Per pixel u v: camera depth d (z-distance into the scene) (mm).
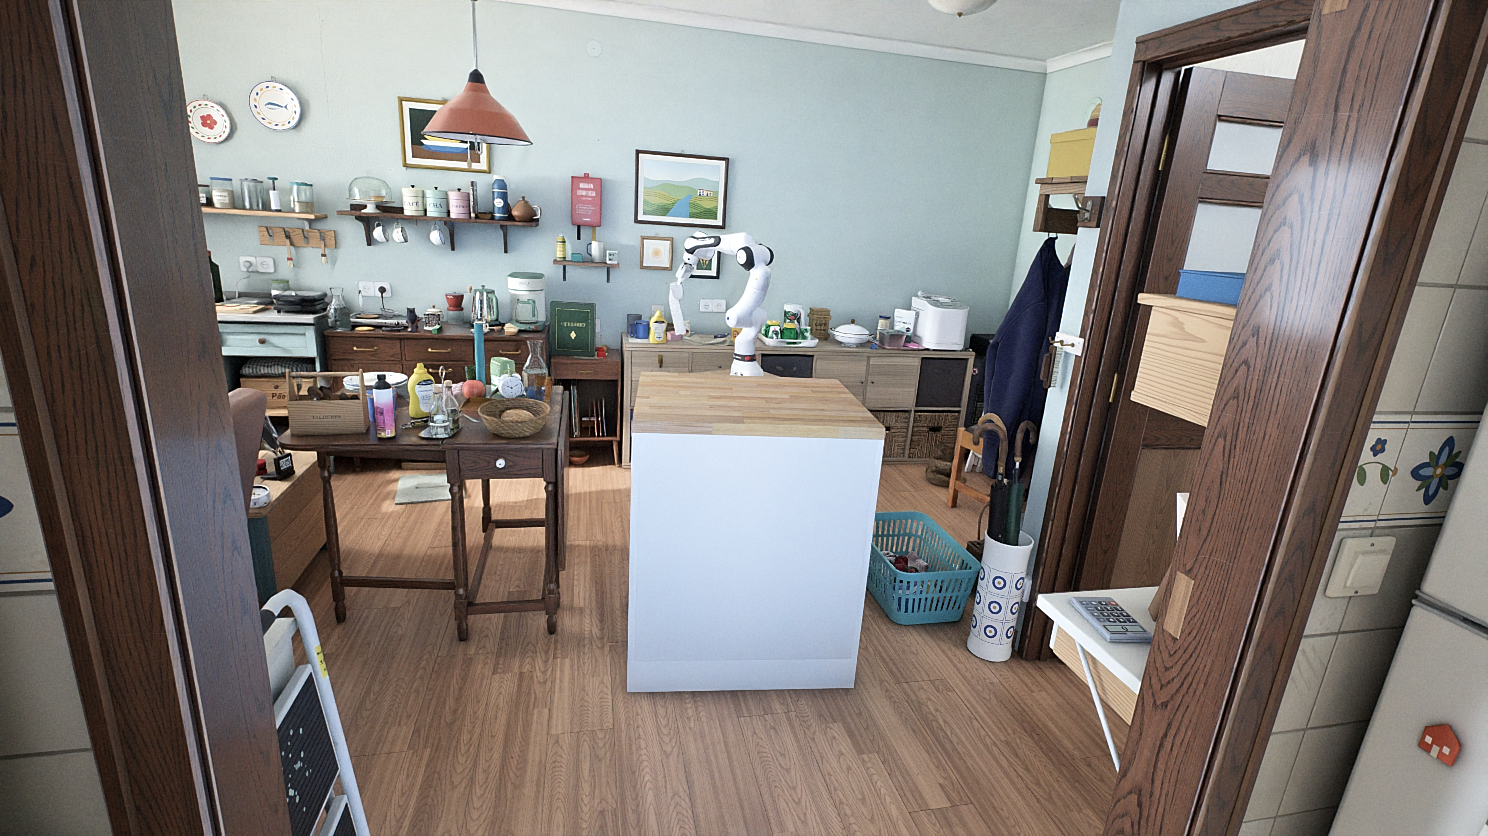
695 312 4501
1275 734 951
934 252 4755
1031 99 4606
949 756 2118
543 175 4073
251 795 696
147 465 539
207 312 615
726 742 2111
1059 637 1371
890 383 4499
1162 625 1001
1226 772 928
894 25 3954
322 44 3659
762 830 1818
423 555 3074
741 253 3569
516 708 2191
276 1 3565
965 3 3089
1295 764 979
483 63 3846
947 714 2301
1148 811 1026
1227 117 2117
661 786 1934
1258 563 859
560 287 4270
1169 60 2019
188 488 586
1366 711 981
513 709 2186
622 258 4305
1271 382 842
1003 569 2501
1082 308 2326
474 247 4098
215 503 629
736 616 2266
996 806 1946
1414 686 859
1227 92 2094
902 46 4292
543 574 2988
